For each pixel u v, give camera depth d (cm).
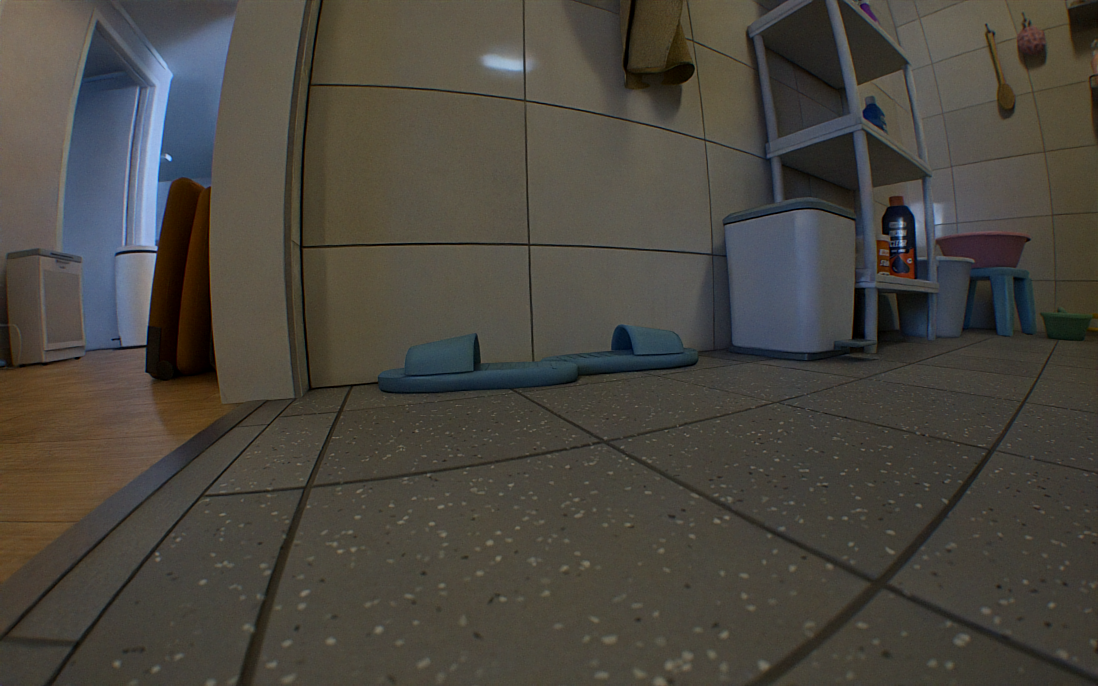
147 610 8.9
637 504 19.2
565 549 15.6
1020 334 91.4
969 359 52.7
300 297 48.4
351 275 52.4
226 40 201.5
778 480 20.2
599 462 25.0
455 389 48.3
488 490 21.4
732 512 17.7
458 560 14.8
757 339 70.0
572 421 34.4
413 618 11.3
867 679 7.2
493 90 57.9
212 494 18.6
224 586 11.3
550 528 17.3
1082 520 9.4
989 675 5.7
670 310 75.3
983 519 12.3
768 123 81.5
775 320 65.8
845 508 16.2
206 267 64.6
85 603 8.0
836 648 8.5
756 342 70.3
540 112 61.4
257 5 36.8
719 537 15.5
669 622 10.9
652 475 22.5
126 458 21.9
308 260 49.8
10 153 82.6
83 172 177.0
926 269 89.3
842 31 59.3
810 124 92.2
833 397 36.9
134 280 186.9
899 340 87.1
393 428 33.1
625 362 58.6
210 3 161.3
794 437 26.7
